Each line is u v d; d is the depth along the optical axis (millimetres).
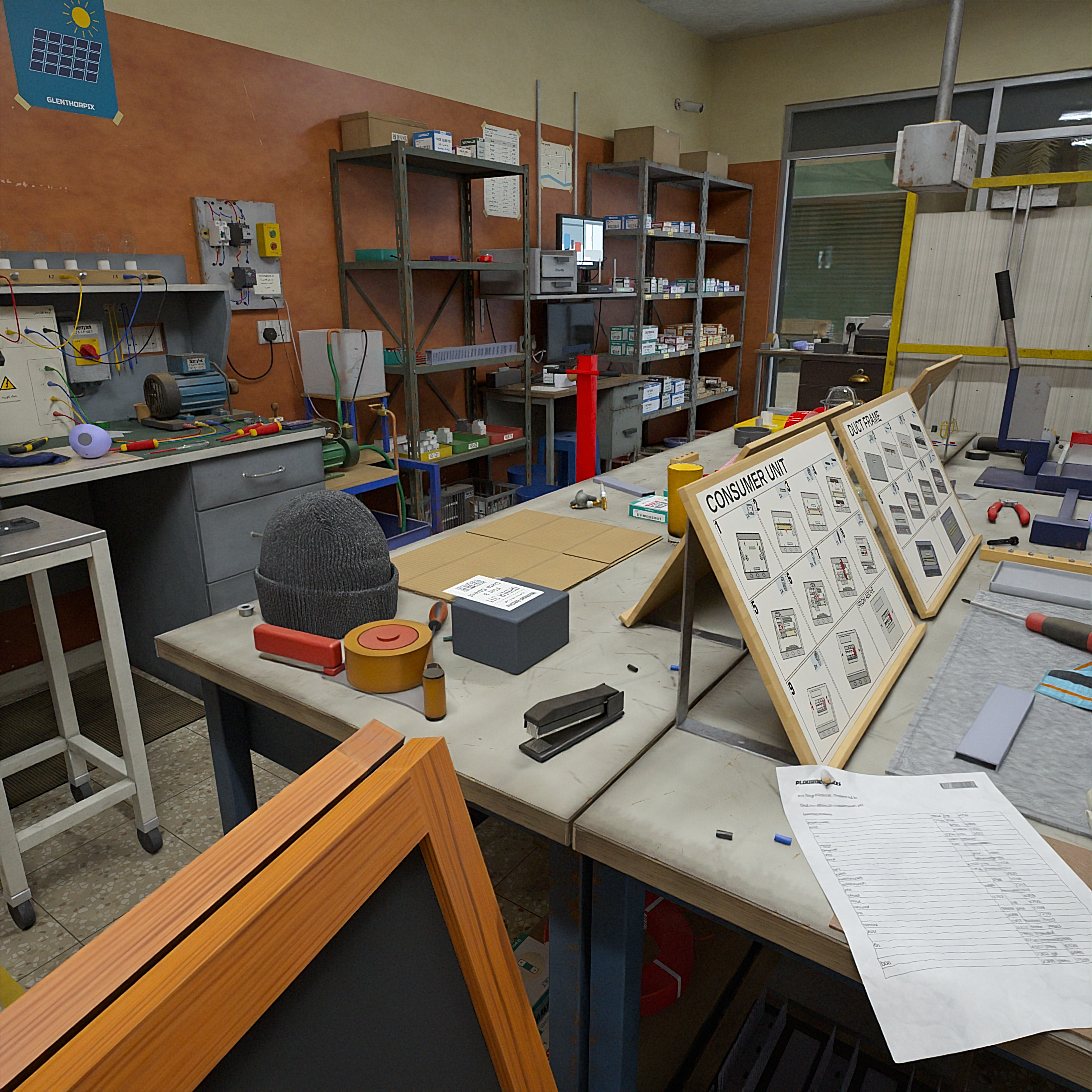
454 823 551
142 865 1864
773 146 5696
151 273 2540
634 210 5265
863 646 960
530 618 1008
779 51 5519
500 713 922
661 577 1088
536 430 4733
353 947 469
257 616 1189
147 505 2481
